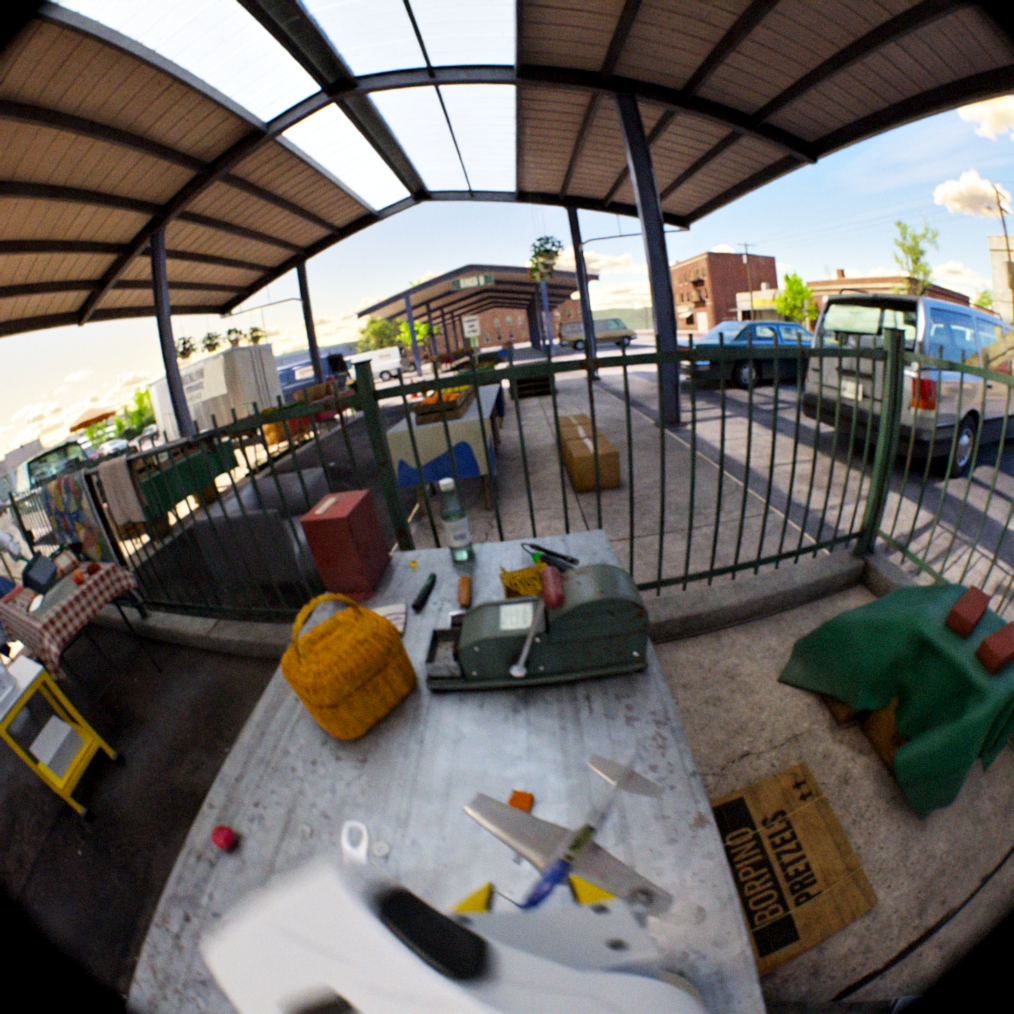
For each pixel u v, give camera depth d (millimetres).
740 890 461
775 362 1188
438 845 320
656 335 1173
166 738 1016
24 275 1823
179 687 1346
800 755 816
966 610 499
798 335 1147
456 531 952
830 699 931
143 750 903
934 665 516
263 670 1548
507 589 794
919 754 405
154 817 612
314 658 485
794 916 307
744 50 1825
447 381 1229
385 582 923
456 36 2412
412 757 456
